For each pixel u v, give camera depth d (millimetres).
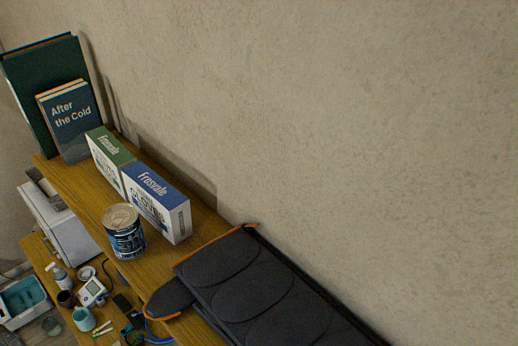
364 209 529
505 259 401
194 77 692
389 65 390
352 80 434
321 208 604
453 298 485
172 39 682
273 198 700
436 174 413
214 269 742
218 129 723
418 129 402
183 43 662
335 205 573
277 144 606
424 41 351
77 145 1065
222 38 574
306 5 430
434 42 345
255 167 692
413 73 375
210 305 702
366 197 514
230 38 560
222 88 642
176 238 855
